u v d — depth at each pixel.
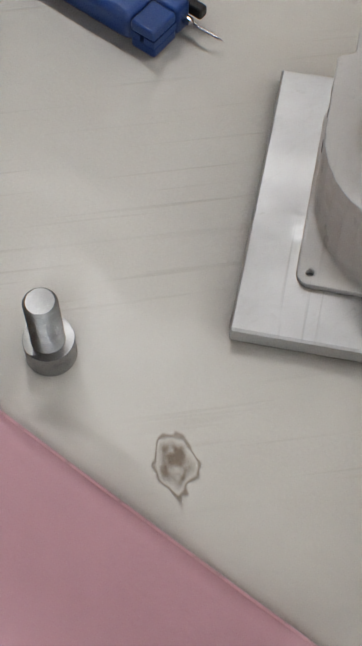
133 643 0.646
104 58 0.835
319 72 0.828
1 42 0.842
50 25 0.848
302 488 0.697
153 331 0.742
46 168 0.795
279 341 0.726
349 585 0.671
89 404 0.721
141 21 0.815
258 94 0.820
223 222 0.775
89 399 0.723
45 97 0.821
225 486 0.698
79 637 0.648
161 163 0.796
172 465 0.703
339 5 0.854
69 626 0.651
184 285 0.756
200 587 0.660
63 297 0.753
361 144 0.687
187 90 0.822
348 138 0.693
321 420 0.715
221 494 0.696
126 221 0.777
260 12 0.852
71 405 0.721
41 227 0.775
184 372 0.730
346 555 0.679
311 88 0.803
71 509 0.680
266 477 0.700
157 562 0.666
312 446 0.708
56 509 0.680
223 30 0.845
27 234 0.773
